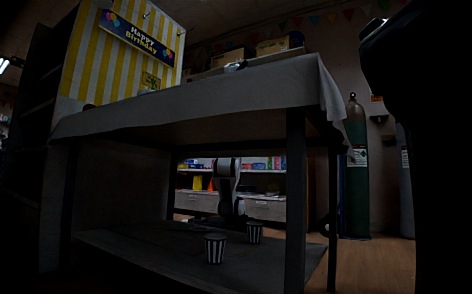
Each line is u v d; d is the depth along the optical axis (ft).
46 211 3.181
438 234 1.875
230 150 4.776
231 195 5.427
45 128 5.862
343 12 8.891
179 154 5.551
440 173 1.920
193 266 2.297
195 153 5.247
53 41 6.044
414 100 2.226
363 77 8.342
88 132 2.741
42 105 4.330
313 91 1.387
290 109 1.610
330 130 3.158
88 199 3.789
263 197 8.191
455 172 1.767
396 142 7.446
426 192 2.057
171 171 5.166
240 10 10.519
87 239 2.917
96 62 4.013
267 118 2.701
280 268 2.327
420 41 2.110
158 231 3.755
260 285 1.909
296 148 1.542
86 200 3.757
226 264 2.404
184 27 11.927
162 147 4.921
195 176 10.366
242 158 10.414
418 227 2.290
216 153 4.971
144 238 3.194
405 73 2.334
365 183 6.607
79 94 3.734
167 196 5.411
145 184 4.879
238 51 10.293
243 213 6.098
